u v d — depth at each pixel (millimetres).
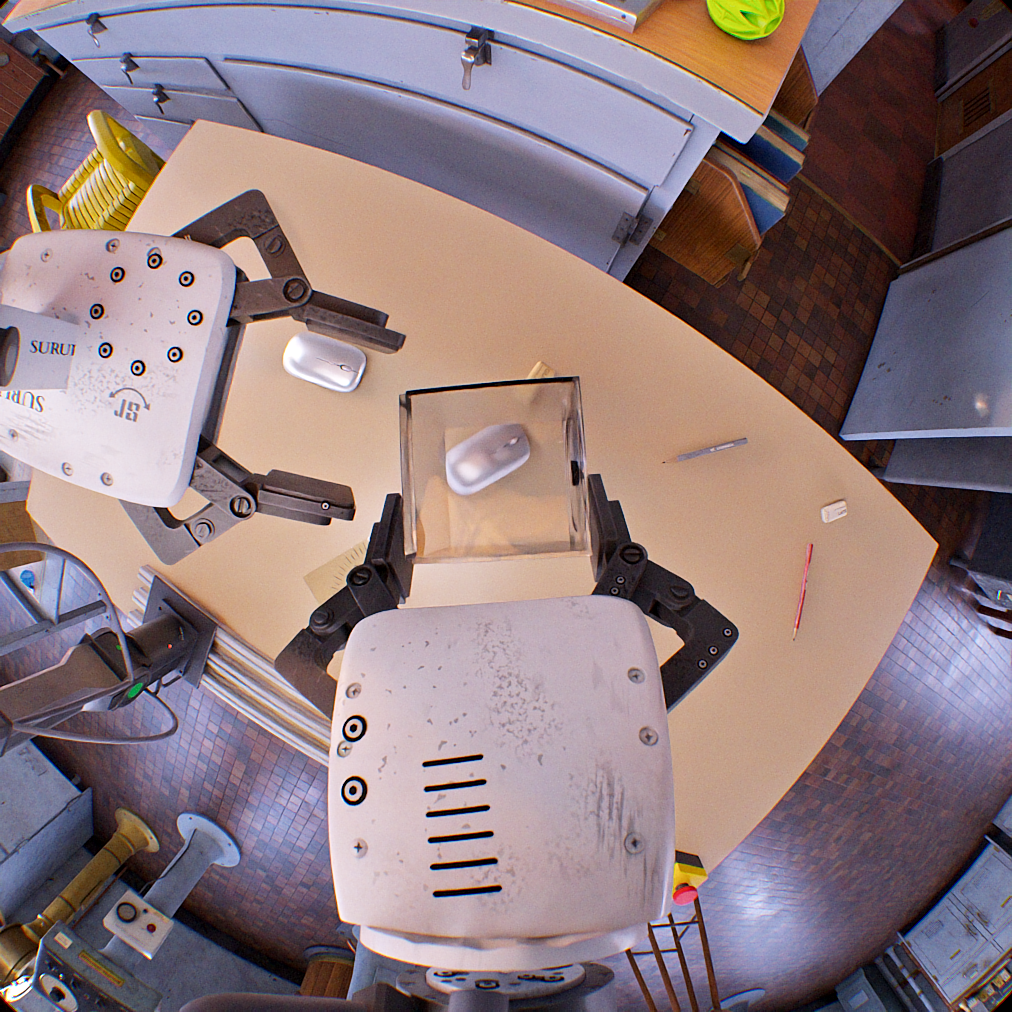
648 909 68
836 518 489
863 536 502
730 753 535
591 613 129
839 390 1238
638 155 417
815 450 492
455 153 579
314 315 139
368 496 504
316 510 160
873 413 1098
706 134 337
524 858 78
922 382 909
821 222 1175
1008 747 1412
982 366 687
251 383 491
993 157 698
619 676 111
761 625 515
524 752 97
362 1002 51
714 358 483
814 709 528
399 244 473
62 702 268
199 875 1235
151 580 498
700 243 617
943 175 1006
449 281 478
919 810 1436
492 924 67
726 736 532
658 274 1215
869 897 1515
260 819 1433
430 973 69
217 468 144
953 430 755
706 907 1474
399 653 124
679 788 541
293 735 518
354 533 508
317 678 136
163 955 1185
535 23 258
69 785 1364
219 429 167
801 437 490
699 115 288
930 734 1380
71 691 285
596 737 99
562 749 97
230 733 1388
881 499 496
